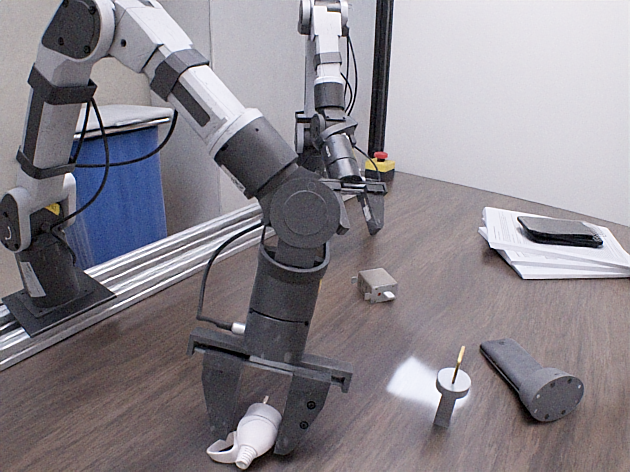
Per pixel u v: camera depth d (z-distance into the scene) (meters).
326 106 0.736
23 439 0.358
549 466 0.344
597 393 0.426
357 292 0.638
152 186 1.605
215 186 1.893
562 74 0.916
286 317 0.332
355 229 0.865
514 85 1.002
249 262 0.722
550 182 1.029
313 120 0.752
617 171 0.909
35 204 0.442
